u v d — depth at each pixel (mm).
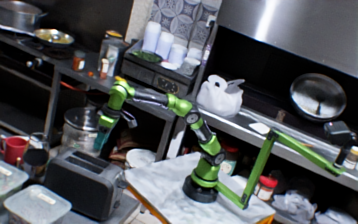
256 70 3014
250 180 1701
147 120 3449
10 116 3461
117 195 1535
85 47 3447
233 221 1763
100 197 1451
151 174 1903
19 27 3246
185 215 1700
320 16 2341
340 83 2825
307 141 2651
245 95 2792
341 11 2296
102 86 2789
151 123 3443
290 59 2848
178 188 1865
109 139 3317
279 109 2738
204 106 2604
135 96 1405
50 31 3383
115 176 1488
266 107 2765
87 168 1508
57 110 3816
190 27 3077
